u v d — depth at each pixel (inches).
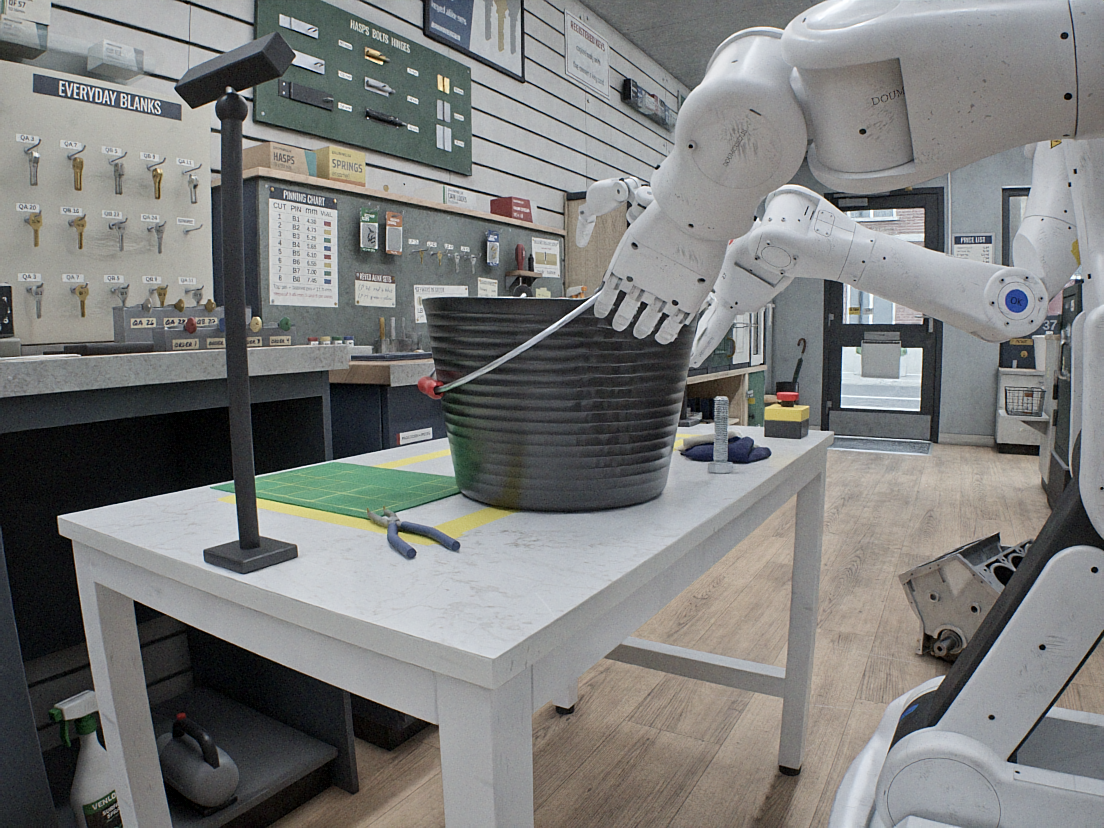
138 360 36.68
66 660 54.72
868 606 91.60
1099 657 71.28
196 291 53.00
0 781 30.95
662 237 20.19
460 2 93.31
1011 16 12.18
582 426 28.91
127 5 54.97
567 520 29.18
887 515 137.55
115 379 35.61
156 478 59.86
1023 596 27.59
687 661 59.76
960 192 211.92
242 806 46.53
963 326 34.34
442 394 30.94
